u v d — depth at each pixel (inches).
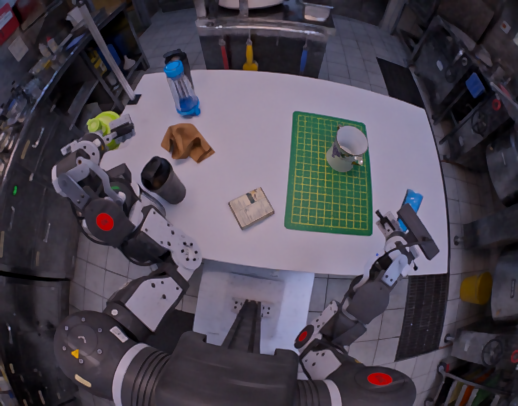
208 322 30.88
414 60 70.69
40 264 33.06
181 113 29.71
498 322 22.44
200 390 4.34
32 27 18.59
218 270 33.59
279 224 26.75
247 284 32.62
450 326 43.56
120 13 44.38
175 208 27.24
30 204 30.61
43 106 29.63
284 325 30.91
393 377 5.74
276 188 28.14
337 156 26.48
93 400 33.08
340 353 9.56
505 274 24.16
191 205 27.39
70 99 42.53
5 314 16.31
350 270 24.97
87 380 3.82
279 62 39.56
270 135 30.54
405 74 75.92
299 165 29.04
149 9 80.96
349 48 78.79
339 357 9.17
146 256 11.59
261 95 32.94
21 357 15.32
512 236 26.39
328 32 30.42
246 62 38.22
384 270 12.23
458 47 37.84
